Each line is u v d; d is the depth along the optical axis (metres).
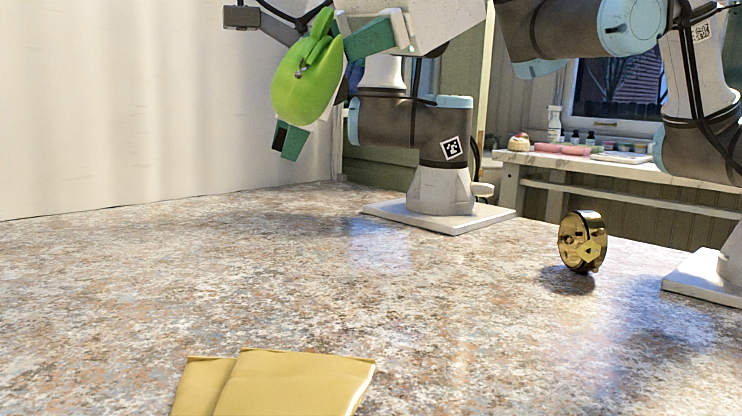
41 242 0.742
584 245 0.673
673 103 0.710
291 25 1.175
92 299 0.561
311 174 1.295
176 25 0.984
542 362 0.471
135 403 0.386
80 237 0.772
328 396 0.377
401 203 1.025
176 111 1.014
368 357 0.466
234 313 0.543
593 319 0.567
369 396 0.407
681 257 0.805
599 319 0.567
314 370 0.409
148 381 0.414
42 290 0.579
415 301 0.594
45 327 0.495
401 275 0.674
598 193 1.794
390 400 0.403
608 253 0.809
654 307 0.607
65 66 0.863
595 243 0.674
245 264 0.689
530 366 0.463
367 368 0.421
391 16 0.437
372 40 0.443
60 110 0.870
